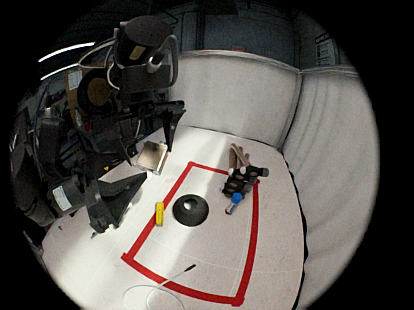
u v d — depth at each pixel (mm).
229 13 766
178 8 1145
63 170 77
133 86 75
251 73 512
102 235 225
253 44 1489
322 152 253
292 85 429
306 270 99
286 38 906
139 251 219
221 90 663
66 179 74
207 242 259
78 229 203
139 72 69
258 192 397
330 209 149
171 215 323
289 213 304
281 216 301
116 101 300
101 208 75
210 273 186
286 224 272
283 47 1150
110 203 108
